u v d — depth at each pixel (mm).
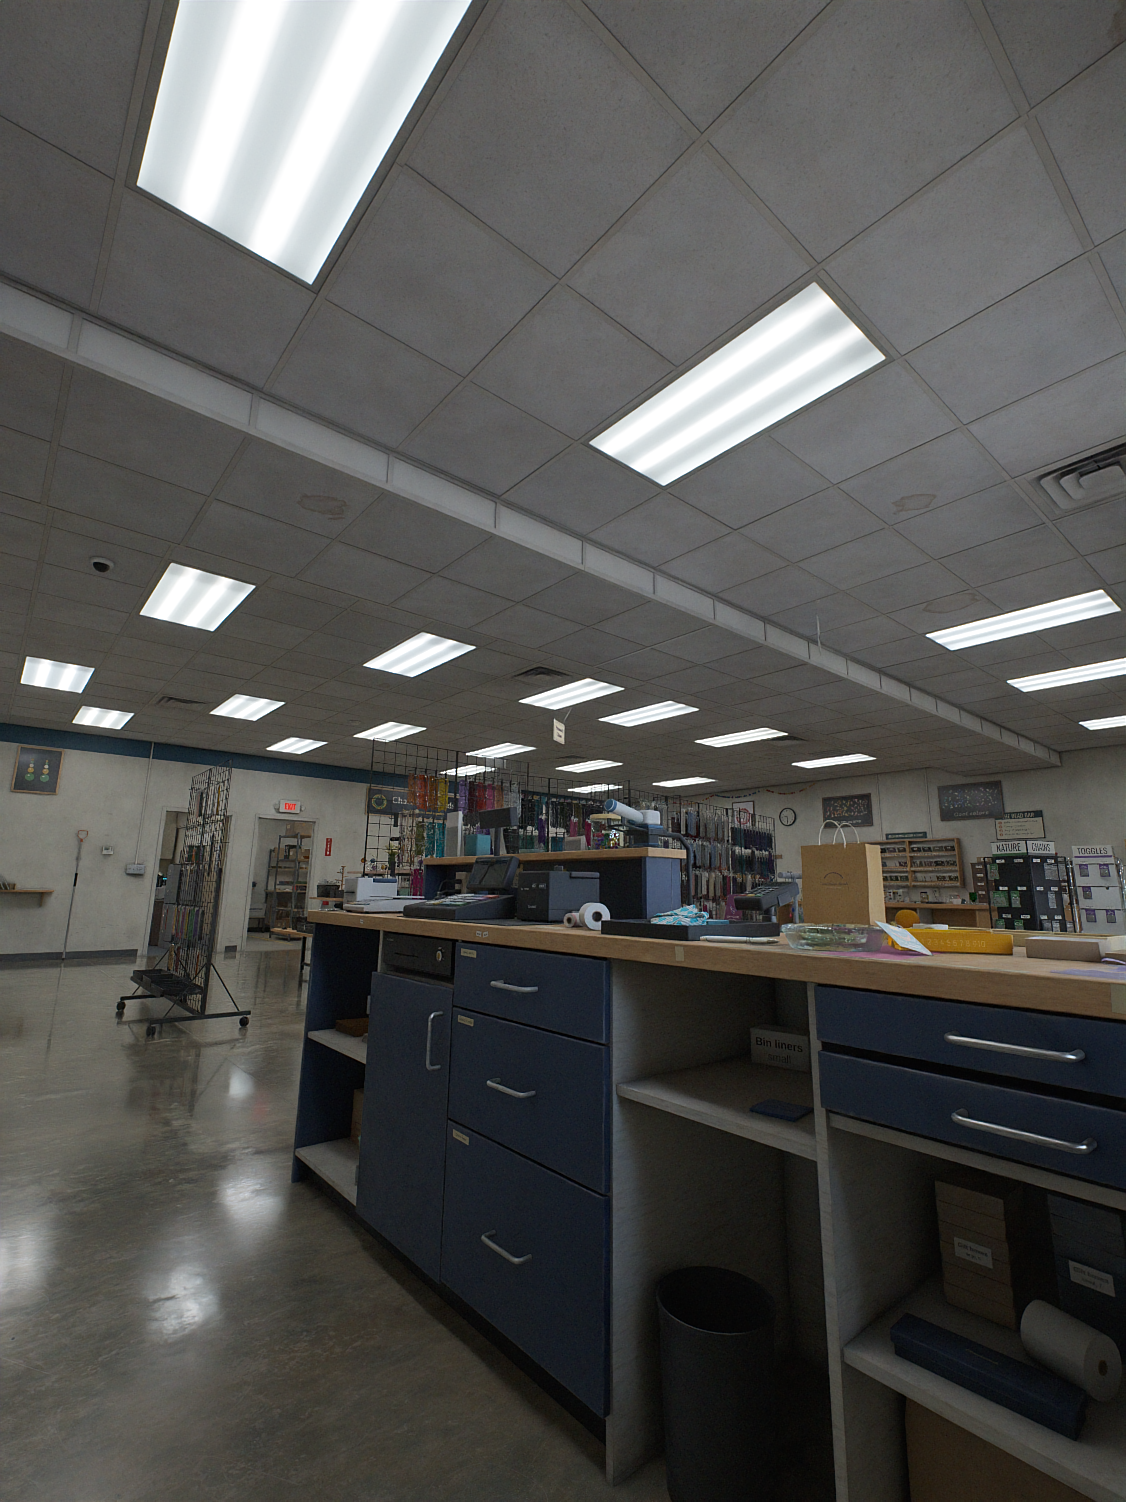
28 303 2403
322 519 3499
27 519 3950
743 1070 1429
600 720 8421
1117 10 1611
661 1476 1199
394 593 4370
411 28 1670
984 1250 1010
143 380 2610
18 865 8902
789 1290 1550
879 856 1424
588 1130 1312
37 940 8912
